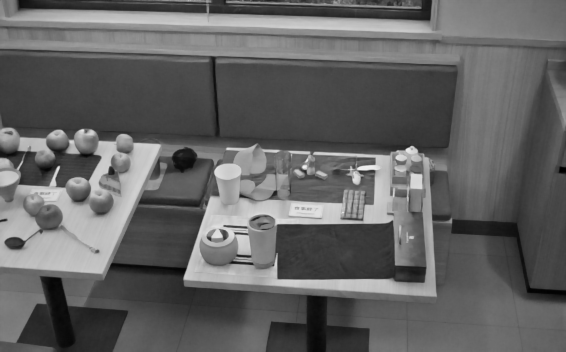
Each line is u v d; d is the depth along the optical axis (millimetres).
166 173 3340
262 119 3375
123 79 3344
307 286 2336
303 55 3211
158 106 3400
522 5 3047
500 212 3602
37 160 2832
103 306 3327
